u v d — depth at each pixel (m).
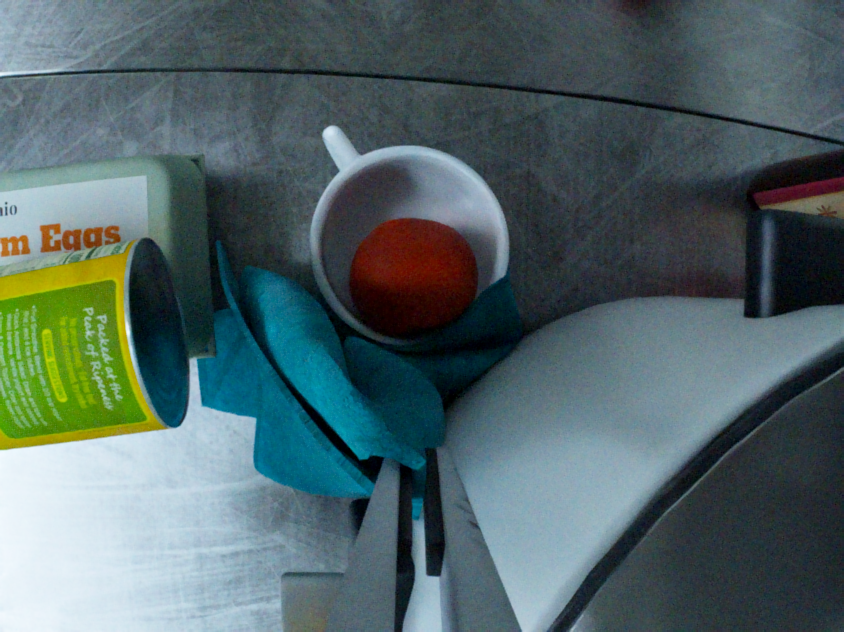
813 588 0.142
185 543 0.337
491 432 0.243
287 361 0.146
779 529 0.142
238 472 0.340
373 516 0.077
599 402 0.195
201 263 0.291
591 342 0.254
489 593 0.061
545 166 0.361
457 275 0.284
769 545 0.142
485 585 0.063
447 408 0.316
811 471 0.144
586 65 0.363
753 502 0.142
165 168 0.265
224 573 0.341
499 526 0.184
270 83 0.335
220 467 0.339
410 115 0.348
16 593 0.320
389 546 0.070
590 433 0.181
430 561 0.075
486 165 0.356
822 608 0.142
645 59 0.369
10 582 0.319
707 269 0.381
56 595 0.324
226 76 0.331
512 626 0.056
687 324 0.219
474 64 0.352
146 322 0.212
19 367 0.186
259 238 0.338
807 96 0.391
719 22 0.378
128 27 0.320
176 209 0.267
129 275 0.198
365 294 0.284
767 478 0.143
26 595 0.321
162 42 0.324
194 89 0.328
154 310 0.224
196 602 0.339
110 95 0.320
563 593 0.144
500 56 0.355
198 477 0.337
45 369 0.188
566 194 0.364
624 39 0.367
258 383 0.316
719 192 0.381
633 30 0.367
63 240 0.255
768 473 0.143
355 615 0.055
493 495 0.202
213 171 0.332
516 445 0.215
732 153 0.381
